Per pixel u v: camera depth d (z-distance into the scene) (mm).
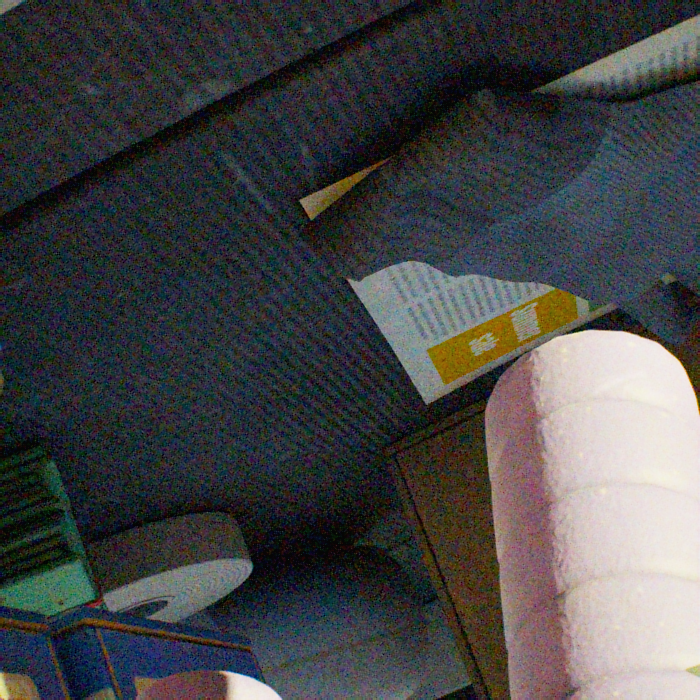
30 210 310
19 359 371
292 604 657
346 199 346
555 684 85
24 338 361
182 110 294
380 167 341
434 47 312
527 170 338
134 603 563
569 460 93
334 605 667
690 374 557
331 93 312
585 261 435
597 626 85
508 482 96
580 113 348
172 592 571
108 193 313
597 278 439
